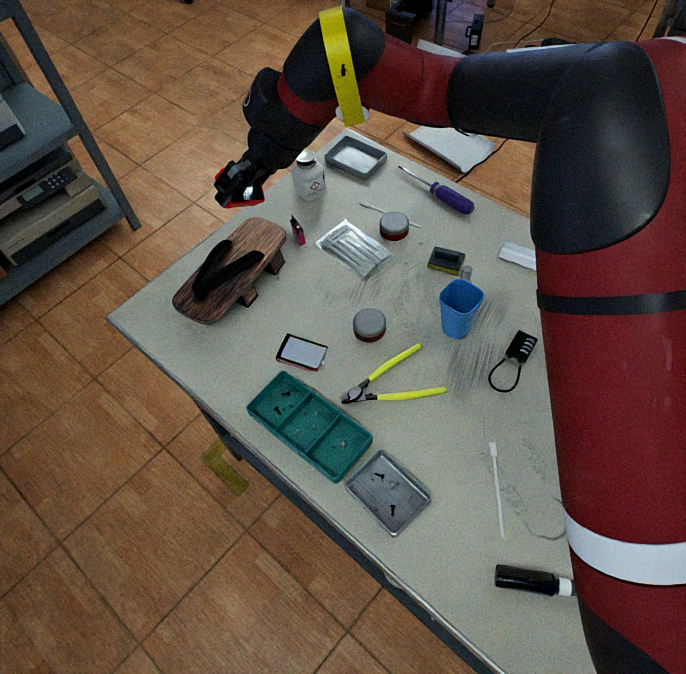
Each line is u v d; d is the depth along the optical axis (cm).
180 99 280.4
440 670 140.0
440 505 83.5
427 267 108.2
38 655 149.1
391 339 100.0
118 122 274.2
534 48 55.1
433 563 79.2
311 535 160.3
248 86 281.8
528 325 99.3
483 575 77.9
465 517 82.3
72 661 147.7
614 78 31.2
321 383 96.3
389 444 89.3
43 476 176.7
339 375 96.9
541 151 35.4
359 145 127.7
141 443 180.1
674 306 31.5
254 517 164.3
